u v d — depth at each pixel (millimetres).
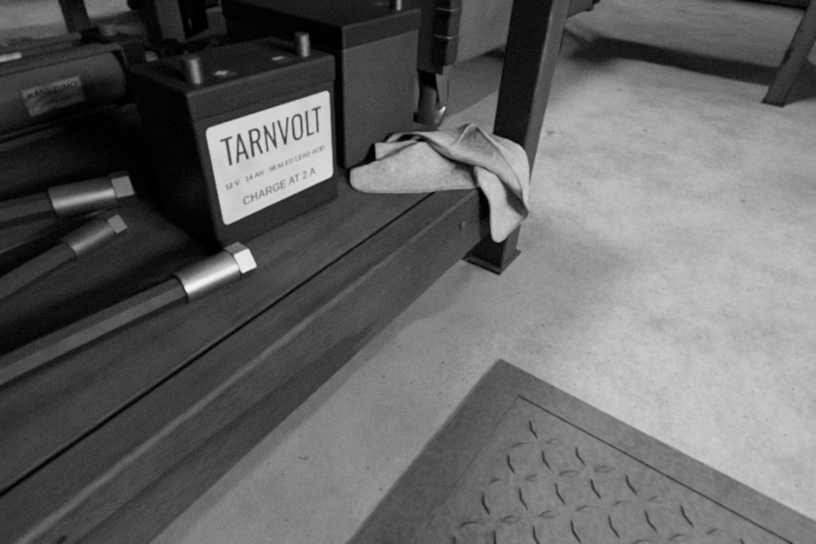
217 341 388
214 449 368
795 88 1596
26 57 627
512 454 532
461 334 678
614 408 594
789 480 533
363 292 459
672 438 566
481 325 693
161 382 357
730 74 1685
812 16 1326
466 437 546
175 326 397
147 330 392
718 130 1292
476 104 1360
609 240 873
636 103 1424
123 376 356
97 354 371
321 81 474
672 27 2202
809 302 766
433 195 572
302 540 462
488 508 484
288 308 416
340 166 620
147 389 350
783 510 503
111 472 300
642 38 2023
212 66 430
